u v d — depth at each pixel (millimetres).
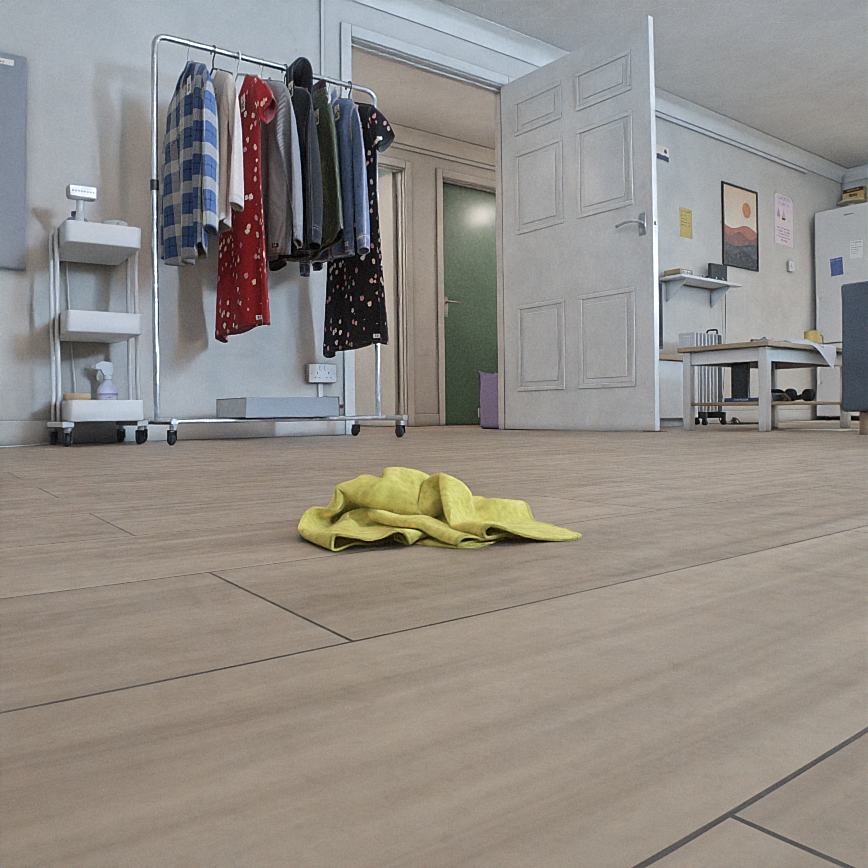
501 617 376
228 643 337
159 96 3149
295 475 1276
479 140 5974
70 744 230
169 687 281
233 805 194
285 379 3524
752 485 1006
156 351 2773
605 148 3700
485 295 6351
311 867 167
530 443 2454
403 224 5787
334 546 573
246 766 217
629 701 263
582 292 3853
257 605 405
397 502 650
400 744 232
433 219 5941
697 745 226
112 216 3049
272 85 2886
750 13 3996
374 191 3100
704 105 5270
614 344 3697
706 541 583
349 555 548
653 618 369
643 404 3577
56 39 2899
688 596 412
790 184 6208
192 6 3221
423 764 218
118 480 1211
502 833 180
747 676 285
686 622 361
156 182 2756
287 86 2994
